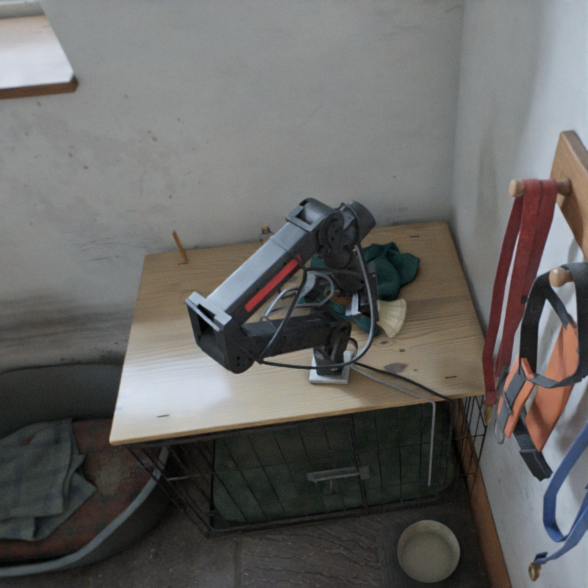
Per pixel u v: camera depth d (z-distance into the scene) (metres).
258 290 0.819
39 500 1.544
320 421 1.150
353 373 1.158
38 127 1.136
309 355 1.191
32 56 1.116
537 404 0.794
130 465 1.649
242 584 1.517
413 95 1.196
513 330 0.810
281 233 0.854
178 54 1.064
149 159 1.226
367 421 1.741
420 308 1.265
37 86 1.047
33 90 1.051
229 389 1.142
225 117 1.175
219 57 1.079
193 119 1.169
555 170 0.693
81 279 1.467
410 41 1.106
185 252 1.405
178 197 1.312
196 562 1.558
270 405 1.115
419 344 1.201
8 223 1.302
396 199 1.407
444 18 1.081
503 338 0.823
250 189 1.323
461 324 1.232
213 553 1.571
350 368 1.166
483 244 1.163
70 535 1.530
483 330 1.265
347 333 1.069
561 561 0.929
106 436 1.718
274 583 1.515
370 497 1.584
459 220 1.362
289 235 0.849
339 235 0.887
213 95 1.135
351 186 1.357
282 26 1.051
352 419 1.161
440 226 1.439
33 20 1.226
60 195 1.264
